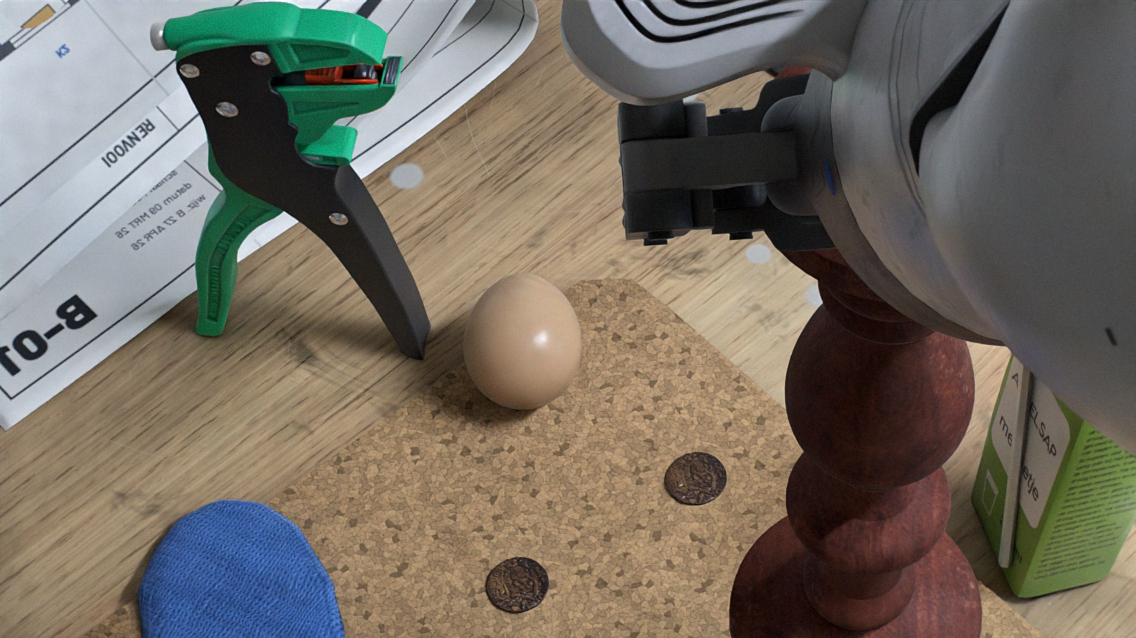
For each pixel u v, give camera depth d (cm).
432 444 93.9
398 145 102.9
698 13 39.1
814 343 63.9
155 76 100.4
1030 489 85.9
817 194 44.3
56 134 99.8
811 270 56.8
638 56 39.0
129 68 100.5
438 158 102.8
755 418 94.2
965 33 30.2
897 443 63.9
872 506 68.8
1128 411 22.7
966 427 65.4
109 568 91.6
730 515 91.7
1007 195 22.9
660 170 46.9
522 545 91.2
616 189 101.6
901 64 35.0
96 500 93.4
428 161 102.7
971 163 23.7
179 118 101.3
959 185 24.0
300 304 98.6
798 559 76.0
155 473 94.1
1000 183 23.1
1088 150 22.0
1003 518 87.7
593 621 89.2
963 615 75.4
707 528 91.4
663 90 39.4
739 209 51.9
